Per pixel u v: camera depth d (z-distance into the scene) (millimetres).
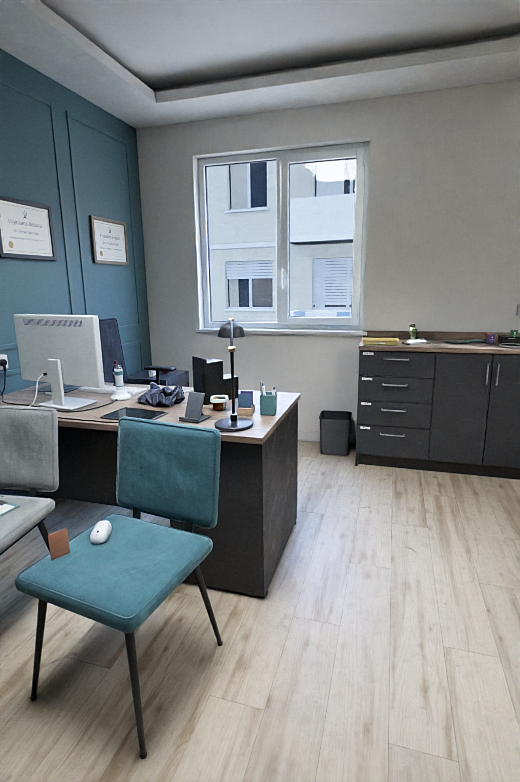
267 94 3076
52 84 2806
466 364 2934
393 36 2654
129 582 1313
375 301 3453
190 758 1282
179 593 1971
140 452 1675
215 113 3402
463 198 3136
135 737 1345
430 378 3028
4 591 2001
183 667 1589
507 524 2489
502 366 2874
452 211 3172
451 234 3205
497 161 3032
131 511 2695
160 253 3883
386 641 1690
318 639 1704
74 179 3028
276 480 2030
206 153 3585
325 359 3663
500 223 3104
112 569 1382
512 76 2860
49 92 2786
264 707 1434
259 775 1235
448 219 3190
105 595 1264
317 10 2390
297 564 2162
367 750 1297
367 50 2809
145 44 2700
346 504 2741
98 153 3265
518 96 2923
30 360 2262
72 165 3003
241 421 1874
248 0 2297
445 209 3182
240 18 2451
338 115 3252
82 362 2105
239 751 1300
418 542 2330
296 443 2437
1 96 2456
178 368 4072
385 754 1285
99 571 1374
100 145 3282
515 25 2558
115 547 1498
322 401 3746
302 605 1886
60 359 2165
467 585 1994
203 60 2903
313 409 3784
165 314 3994
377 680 1525
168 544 1510
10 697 1482
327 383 3701
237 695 1477
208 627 1772
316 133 3320
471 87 2985
